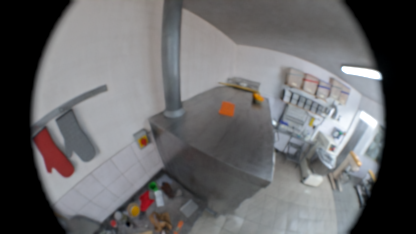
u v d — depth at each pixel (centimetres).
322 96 117.6
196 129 59.7
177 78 60.3
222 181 49.3
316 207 85.1
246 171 36.9
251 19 66.4
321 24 22.0
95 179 34.5
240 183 42.4
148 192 77.2
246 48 192.9
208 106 89.2
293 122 185.4
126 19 29.2
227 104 93.7
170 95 63.1
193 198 80.9
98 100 34.6
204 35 96.3
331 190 95.3
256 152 45.9
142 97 62.8
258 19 62.3
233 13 62.5
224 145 49.7
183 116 71.7
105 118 41.1
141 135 63.9
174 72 56.7
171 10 35.5
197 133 56.6
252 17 61.9
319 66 110.4
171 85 59.9
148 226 49.1
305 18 28.6
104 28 21.5
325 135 128.5
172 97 64.1
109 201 42.8
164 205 70.3
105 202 39.0
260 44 149.3
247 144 50.8
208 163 47.4
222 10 59.8
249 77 221.2
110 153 47.0
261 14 51.8
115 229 33.1
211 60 128.7
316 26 27.9
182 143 52.1
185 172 70.3
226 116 75.7
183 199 78.8
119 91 45.8
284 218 96.9
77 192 18.5
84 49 17.4
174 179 100.2
